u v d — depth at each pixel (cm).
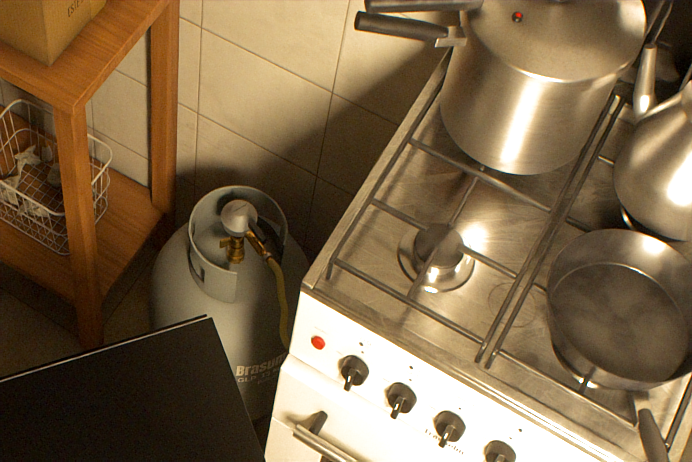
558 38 117.8
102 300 217.4
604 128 139.9
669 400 120.1
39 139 237.9
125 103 216.6
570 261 122.4
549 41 117.6
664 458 106.9
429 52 160.1
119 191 230.1
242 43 183.3
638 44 118.6
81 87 163.9
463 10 122.5
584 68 116.7
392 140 138.8
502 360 123.2
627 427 118.6
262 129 196.2
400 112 172.3
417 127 136.1
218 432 128.5
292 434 153.4
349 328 129.3
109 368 133.3
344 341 131.9
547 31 118.3
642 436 109.9
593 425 118.8
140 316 231.1
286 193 205.3
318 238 209.1
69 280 219.0
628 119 139.8
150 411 130.2
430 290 128.1
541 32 118.3
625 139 138.9
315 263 129.6
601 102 123.7
